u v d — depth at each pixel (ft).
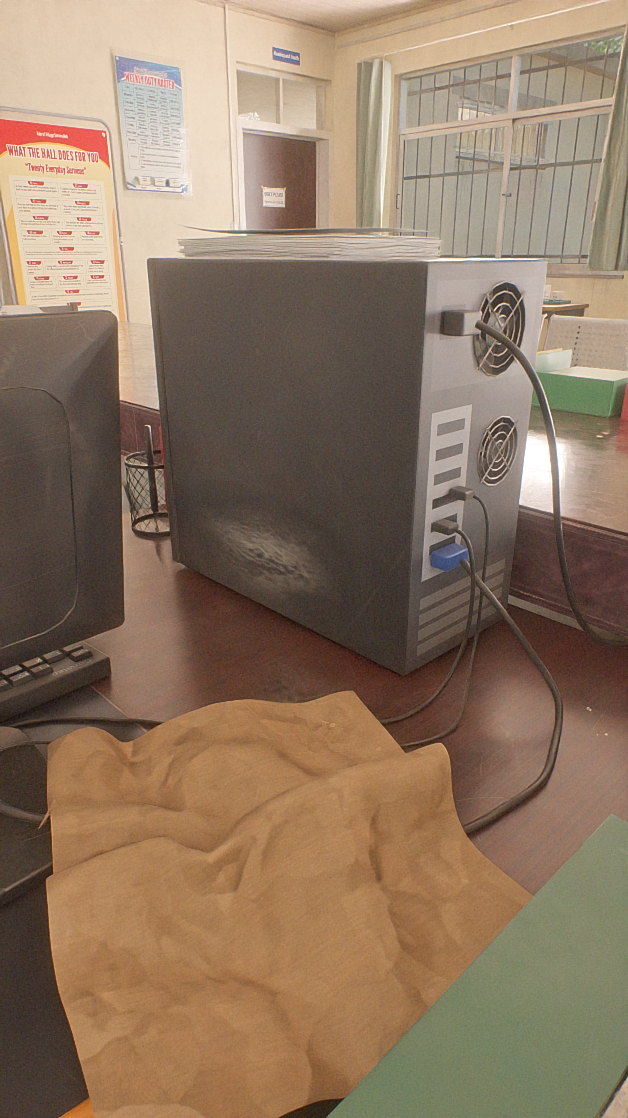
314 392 2.044
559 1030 0.870
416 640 2.089
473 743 1.862
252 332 2.167
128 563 2.947
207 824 1.527
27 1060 1.134
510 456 2.182
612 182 15.839
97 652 2.162
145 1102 0.993
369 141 19.939
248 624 2.461
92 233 16.889
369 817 1.446
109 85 16.706
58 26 15.631
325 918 1.305
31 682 2.009
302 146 21.465
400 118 19.963
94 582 1.910
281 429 2.193
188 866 1.308
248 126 19.448
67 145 15.952
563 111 16.811
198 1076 1.031
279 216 21.616
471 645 2.325
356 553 2.103
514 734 1.896
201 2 17.628
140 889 1.328
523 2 16.592
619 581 2.294
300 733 1.867
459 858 1.495
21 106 15.582
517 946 0.975
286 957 1.268
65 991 1.167
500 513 2.212
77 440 1.680
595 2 15.171
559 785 1.715
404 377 1.796
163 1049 1.057
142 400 4.281
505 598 2.395
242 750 1.713
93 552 1.866
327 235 1.911
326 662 2.232
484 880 1.448
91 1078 1.024
